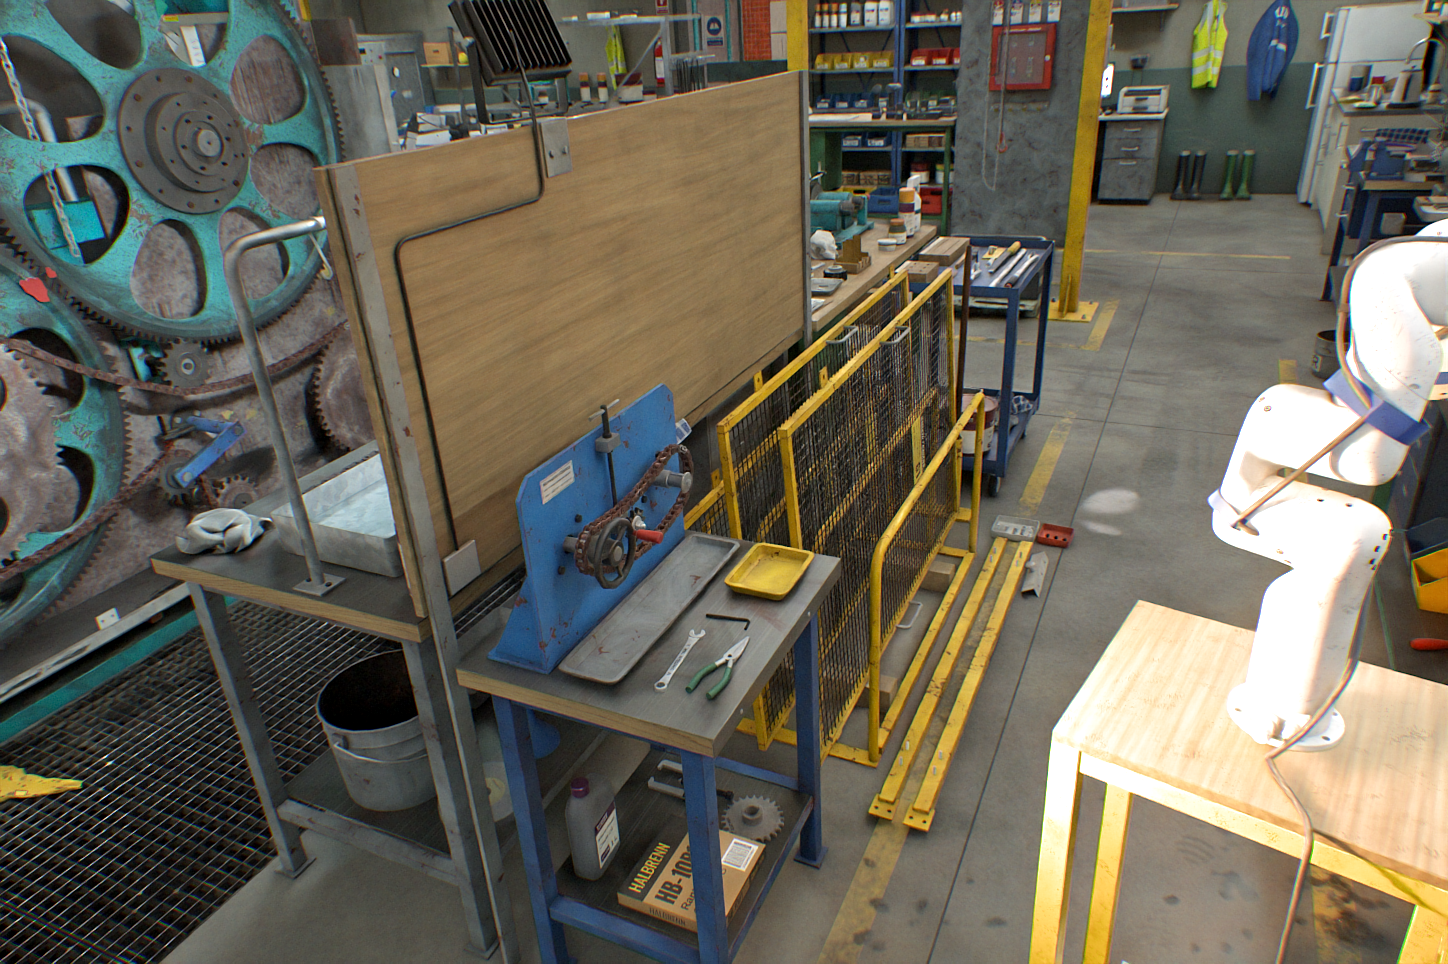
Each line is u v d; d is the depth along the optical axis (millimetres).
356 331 1441
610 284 2027
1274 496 1143
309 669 3054
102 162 3056
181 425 3528
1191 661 1366
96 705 2958
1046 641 2968
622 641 1731
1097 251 7273
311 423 4084
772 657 1675
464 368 1657
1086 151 5517
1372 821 1098
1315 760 1185
